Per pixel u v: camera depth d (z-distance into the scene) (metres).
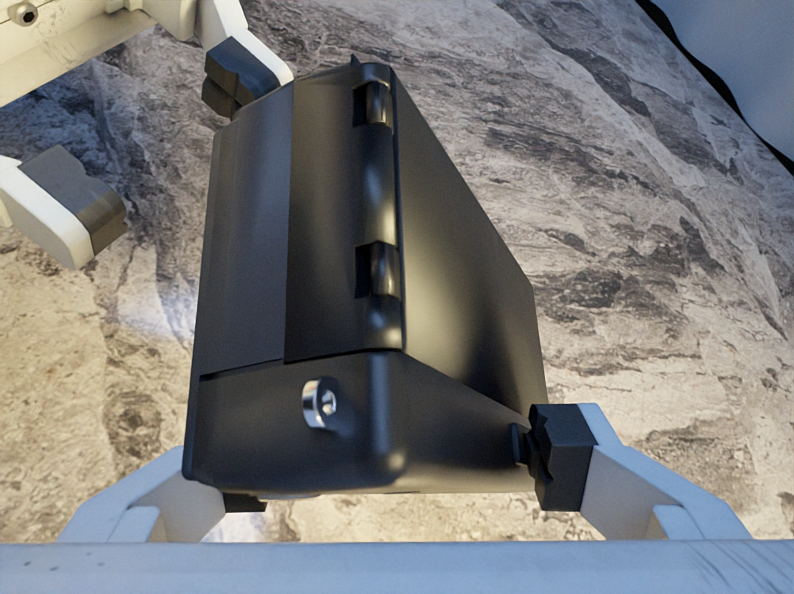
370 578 0.069
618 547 0.075
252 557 0.072
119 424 0.285
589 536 0.308
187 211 0.354
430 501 0.299
